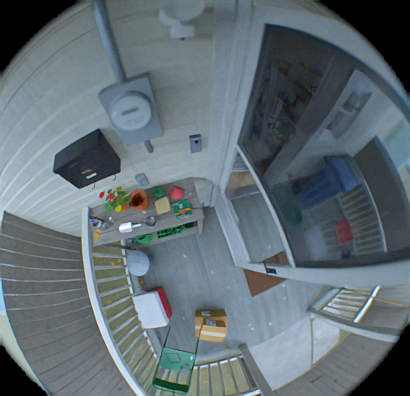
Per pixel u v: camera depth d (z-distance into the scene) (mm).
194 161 989
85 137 476
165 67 343
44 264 855
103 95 303
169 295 1567
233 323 1408
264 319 1395
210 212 1947
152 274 1663
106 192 980
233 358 1053
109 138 569
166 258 1739
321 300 1377
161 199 1064
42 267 808
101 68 245
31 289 530
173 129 668
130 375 505
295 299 1454
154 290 1386
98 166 592
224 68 384
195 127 694
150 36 204
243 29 190
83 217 1004
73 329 798
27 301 404
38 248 834
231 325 1399
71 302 1025
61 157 459
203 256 1743
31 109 179
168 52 284
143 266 1383
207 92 500
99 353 893
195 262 1718
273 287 1555
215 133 764
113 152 639
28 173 414
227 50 300
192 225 1644
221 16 149
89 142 473
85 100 330
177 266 1702
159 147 761
